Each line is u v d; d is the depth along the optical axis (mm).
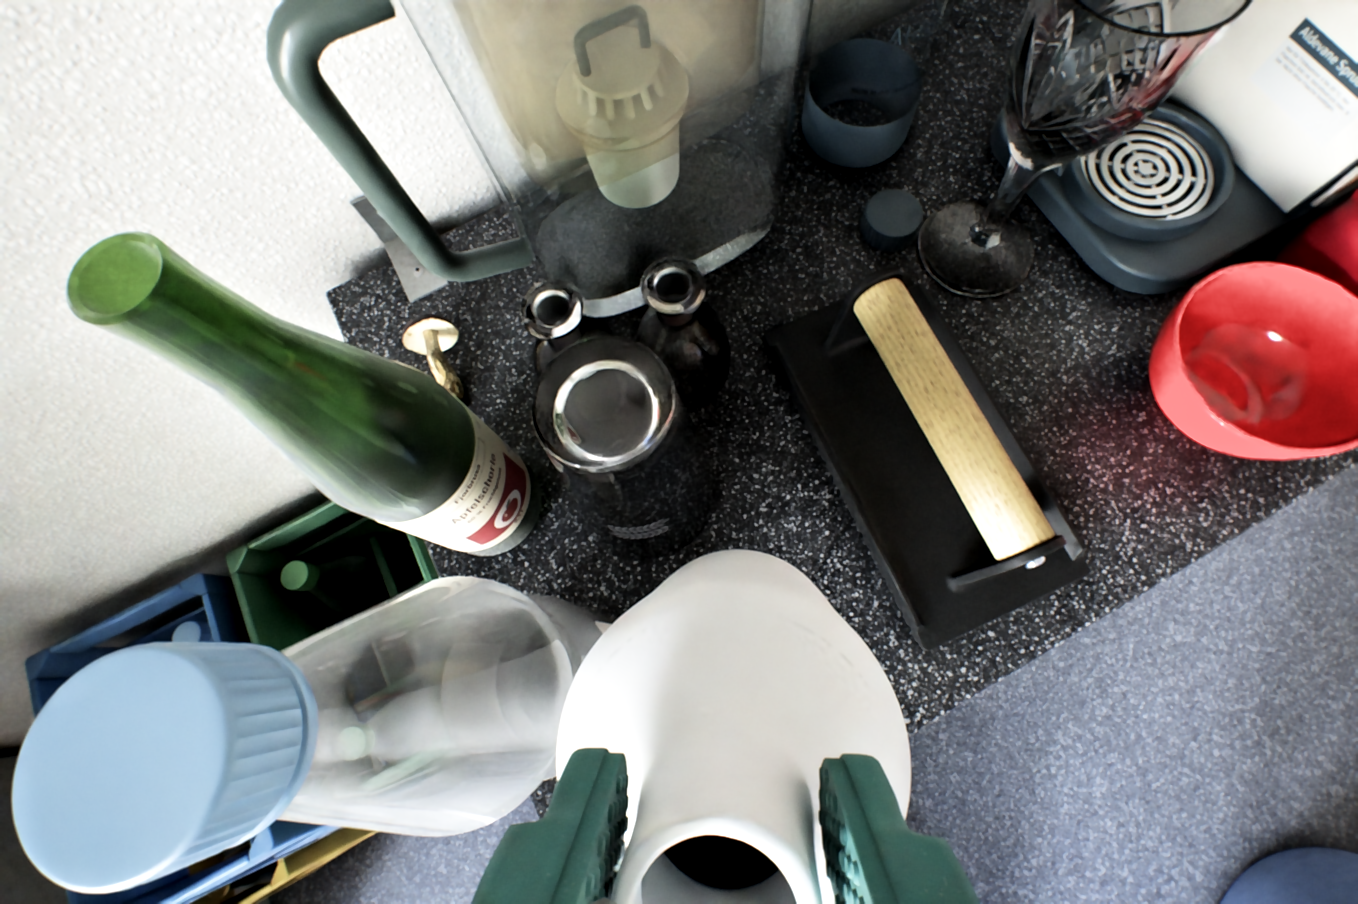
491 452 308
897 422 390
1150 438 387
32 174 318
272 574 731
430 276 447
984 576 324
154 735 90
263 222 401
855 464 384
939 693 353
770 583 162
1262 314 375
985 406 386
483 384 423
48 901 834
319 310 486
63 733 90
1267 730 1135
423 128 400
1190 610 1199
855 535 381
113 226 359
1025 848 1104
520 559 388
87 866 85
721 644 143
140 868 85
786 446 399
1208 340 389
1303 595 1196
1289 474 376
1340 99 346
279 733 99
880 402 394
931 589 360
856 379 399
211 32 304
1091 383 399
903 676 357
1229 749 1130
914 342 329
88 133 315
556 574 384
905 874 83
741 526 386
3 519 512
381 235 450
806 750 130
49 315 385
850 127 415
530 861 86
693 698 135
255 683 98
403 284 446
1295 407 368
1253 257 418
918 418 332
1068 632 358
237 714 92
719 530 386
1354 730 1127
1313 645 1170
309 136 369
